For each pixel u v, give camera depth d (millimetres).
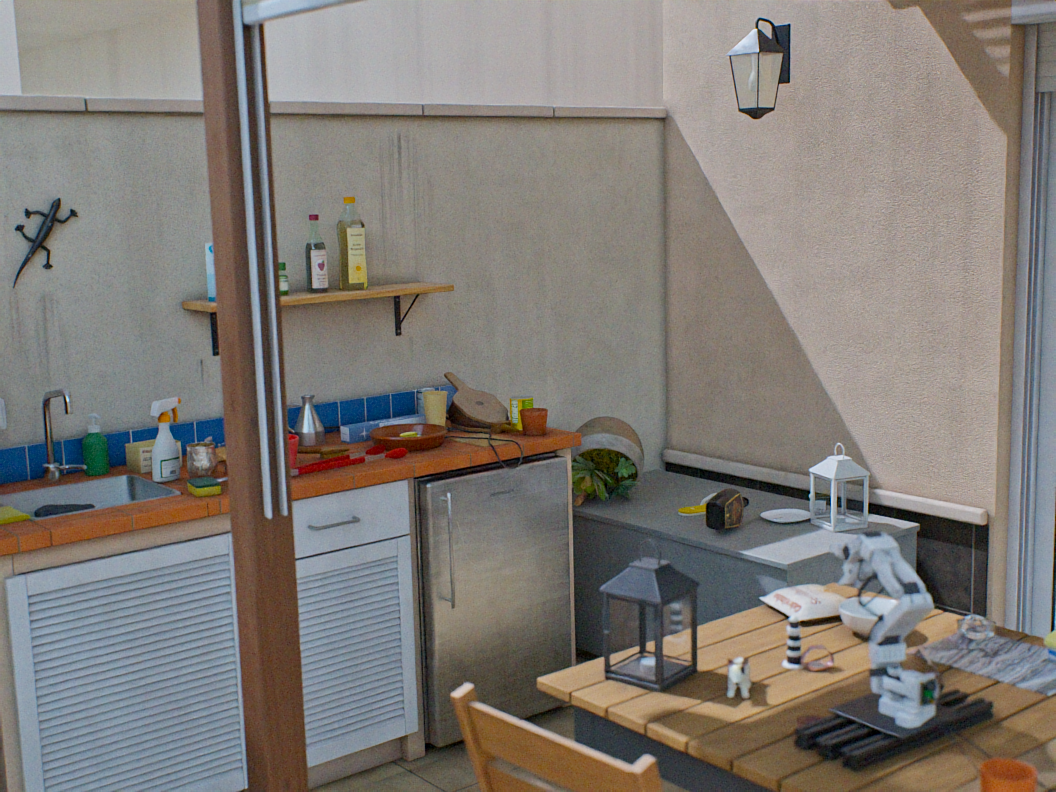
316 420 4127
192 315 4006
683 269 5150
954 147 4182
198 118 3950
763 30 4706
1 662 3179
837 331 4619
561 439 4159
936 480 4385
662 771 2381
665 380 5298
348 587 3759
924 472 4417
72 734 3293
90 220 3781
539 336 4865
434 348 4577
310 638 3692
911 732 2201
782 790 2120
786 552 4046
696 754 2263
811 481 4349
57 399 3779
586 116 4859
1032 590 4350
